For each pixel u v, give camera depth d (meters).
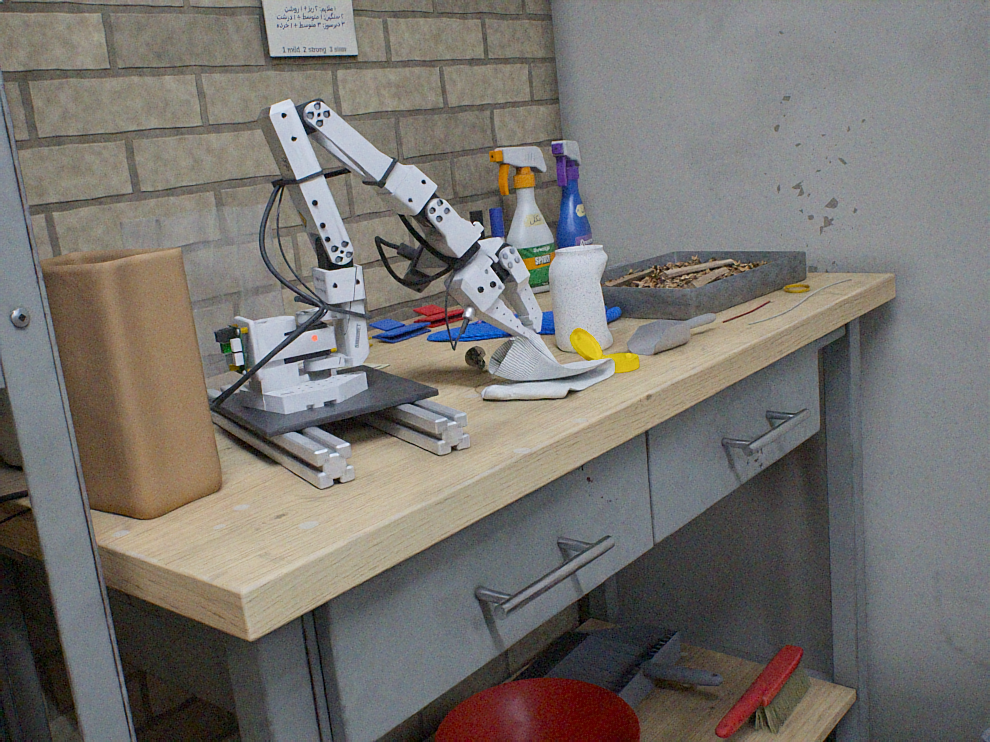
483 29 1.594
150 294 0.750
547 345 1.201
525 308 0.987
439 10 1.517
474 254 0.953
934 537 1.511
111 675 0.688
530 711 1.444
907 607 1.564
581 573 0.921
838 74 1.442
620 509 0.963
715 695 1.565
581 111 1.730
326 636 0.700
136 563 0.689
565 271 1.123
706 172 1.608
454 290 0.952
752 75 1.523
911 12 1.362
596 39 1.679
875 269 1.473
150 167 1.176
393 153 1.465
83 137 1.112
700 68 1.573
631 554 0.983
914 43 1.368
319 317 0.879
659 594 1.867
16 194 0.619
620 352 1.124
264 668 0.678
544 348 0.987
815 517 1.628
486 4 1.595
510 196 1.671
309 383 0.904
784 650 1.556
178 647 0.826
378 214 1.451
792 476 1.637
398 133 1.470
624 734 1.345
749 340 1.115
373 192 1.441
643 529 0.997
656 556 1.851
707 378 1.032
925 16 1.352
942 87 1.359
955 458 1.463
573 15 1.696
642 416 0.942
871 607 1.602
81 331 0.733
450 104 1.548
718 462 1.107
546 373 0.999
